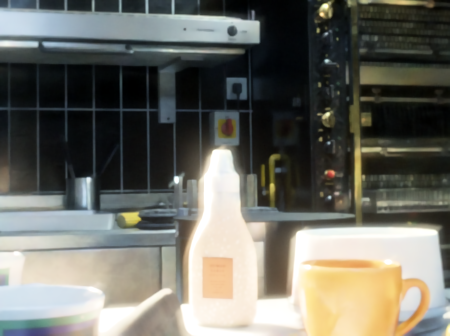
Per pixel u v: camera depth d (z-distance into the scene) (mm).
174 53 2863
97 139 3178
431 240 857
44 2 3148
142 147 3226
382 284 701
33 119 3114
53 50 2625
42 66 3134
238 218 907
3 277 570
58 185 3127
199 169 3286
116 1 3227
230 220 900
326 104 2825
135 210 3180
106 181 3180
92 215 2591
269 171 3045
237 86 3309
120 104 3212
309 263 768
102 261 2458
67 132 3147
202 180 3288
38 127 3119
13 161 3085
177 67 3103
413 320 734
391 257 829
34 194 3100
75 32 2681
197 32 2798
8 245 2382
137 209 3183
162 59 3004
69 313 367
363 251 831
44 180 3114
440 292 858
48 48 2623
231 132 3221
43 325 361
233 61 3350
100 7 3208
